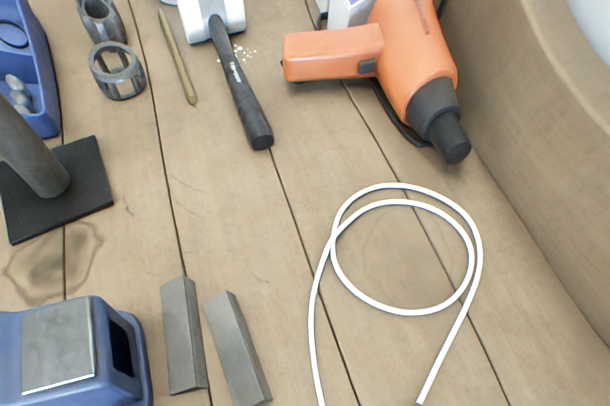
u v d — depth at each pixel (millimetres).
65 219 406
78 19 541
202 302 367
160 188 424
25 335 261
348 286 360
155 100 485
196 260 386
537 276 360
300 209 403
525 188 368
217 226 400
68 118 481
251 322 357
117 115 478
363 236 386
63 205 414
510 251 372
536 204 360
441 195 394
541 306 348
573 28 341
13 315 269
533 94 346
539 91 342
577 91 320
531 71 348
